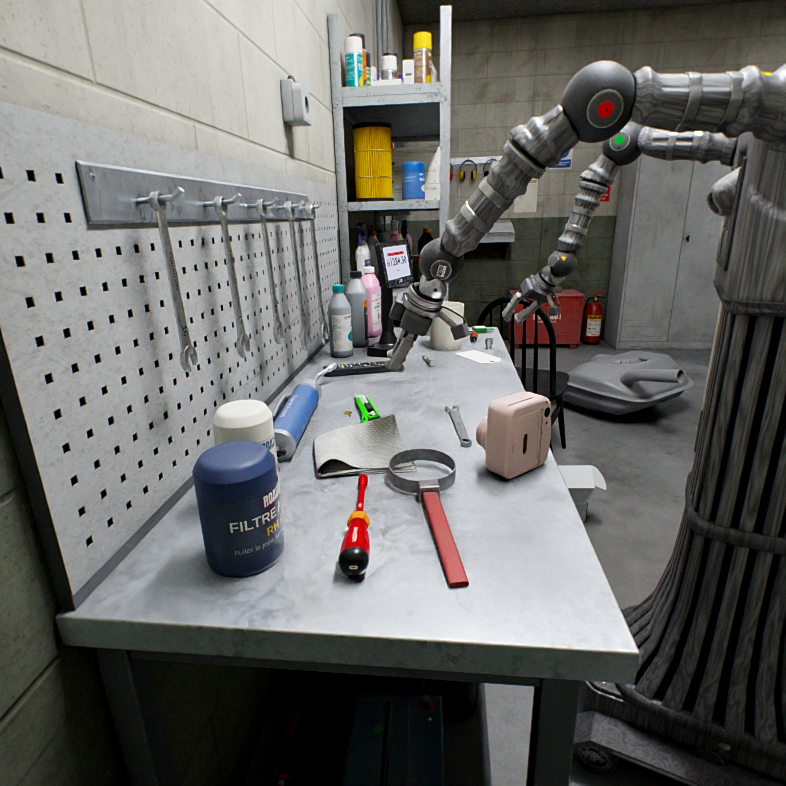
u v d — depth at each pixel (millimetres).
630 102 645
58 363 527
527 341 4953
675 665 1119
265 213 1013
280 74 1279
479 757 1088
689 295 4646
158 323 709
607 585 574
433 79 2142
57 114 552
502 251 5095
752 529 961
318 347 1601
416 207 1920
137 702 623
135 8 687
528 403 786
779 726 1043
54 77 547
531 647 497
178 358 763
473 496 762
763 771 1068
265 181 1119
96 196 573
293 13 1380
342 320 1499
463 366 1417
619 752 1118
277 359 1209
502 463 795
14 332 473
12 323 471
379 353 1526
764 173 779
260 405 725
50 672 549
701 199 4390
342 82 2022
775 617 988
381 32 3015
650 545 2020
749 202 793
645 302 4706
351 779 870
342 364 1390
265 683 1213
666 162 4330
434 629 519
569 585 575
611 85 633
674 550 1204
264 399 1125
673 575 1138
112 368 612
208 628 532
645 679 1141
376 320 1772
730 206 895
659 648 1154
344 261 2008
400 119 2269
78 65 582
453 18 4449
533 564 611
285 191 1249
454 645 505
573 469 2072
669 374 2700
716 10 4304
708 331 4728
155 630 541
